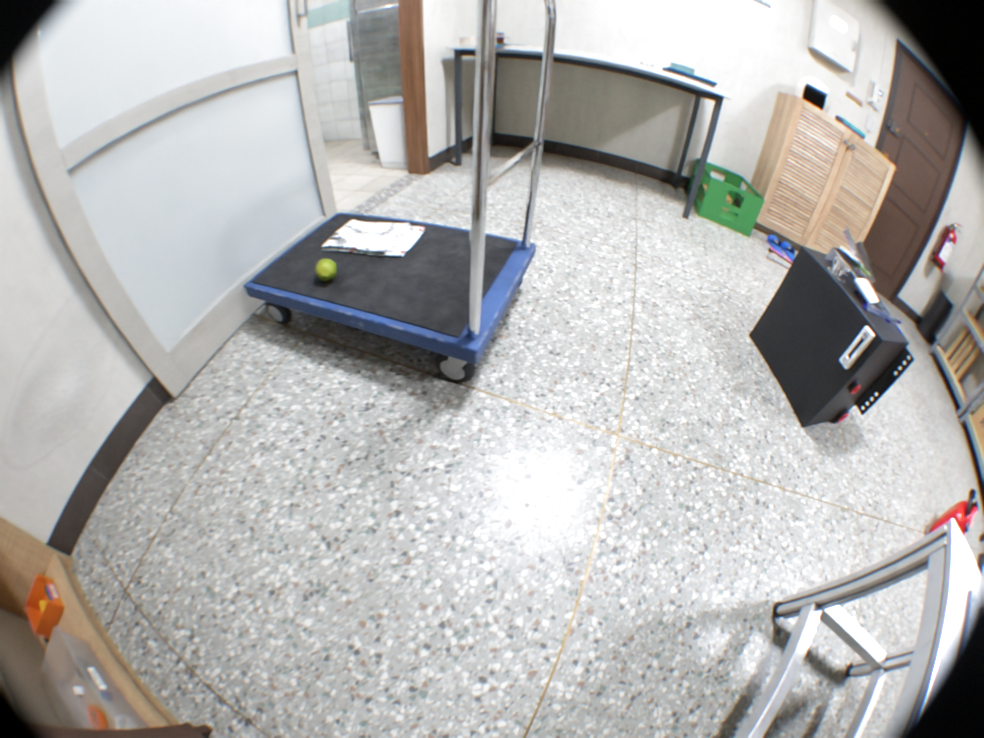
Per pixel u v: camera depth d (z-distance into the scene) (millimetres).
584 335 968
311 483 684
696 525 615
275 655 451
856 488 599
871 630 315
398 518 646
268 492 664
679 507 645
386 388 846
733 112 1394
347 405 813
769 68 1009
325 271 810
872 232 1257
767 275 1301
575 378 869
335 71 2129
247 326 1000
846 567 465
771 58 945
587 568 580
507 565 591
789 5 541
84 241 403
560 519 645
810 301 692
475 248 551
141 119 399
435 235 992
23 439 334
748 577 523
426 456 733
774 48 875
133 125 388
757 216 1454
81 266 417
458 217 1431
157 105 416
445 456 734
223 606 494
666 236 1422
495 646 495
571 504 664
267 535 604
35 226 273
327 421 783
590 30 1401
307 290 830
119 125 354
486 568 587
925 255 944
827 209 1247
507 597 552
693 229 1519
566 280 1137
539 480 699
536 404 819
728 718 331
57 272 373
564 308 1041
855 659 287
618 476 700
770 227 1585
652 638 480
